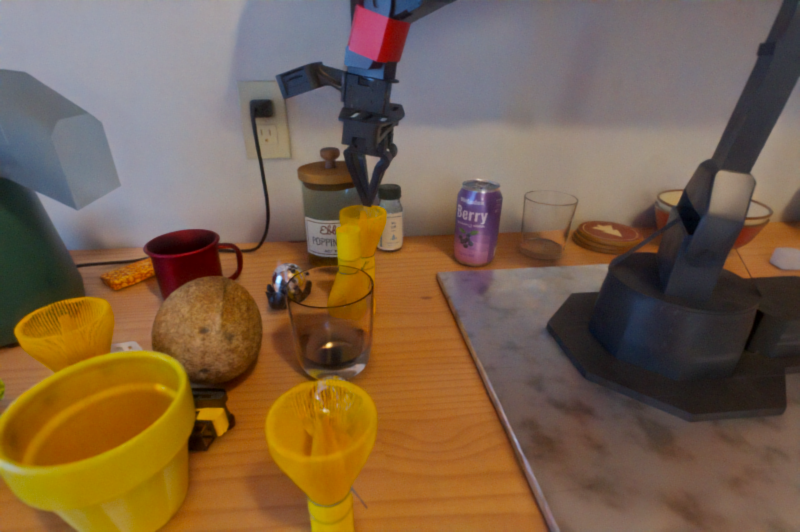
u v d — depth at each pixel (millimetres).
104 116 618
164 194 679
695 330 361
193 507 296
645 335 385
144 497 255
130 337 479
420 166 699
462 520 287
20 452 249
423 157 693
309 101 636
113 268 638
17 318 452
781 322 395
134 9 563
